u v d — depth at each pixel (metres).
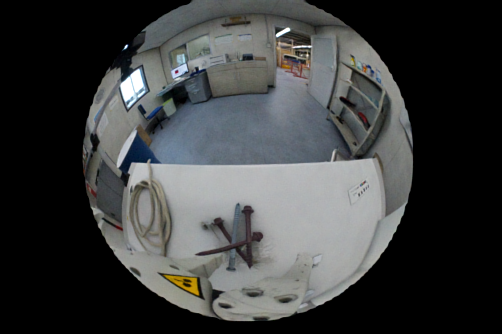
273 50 1.367
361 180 0.154
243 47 1.344
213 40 1.057
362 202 0.119
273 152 1.093
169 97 2.005
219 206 0.172
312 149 1.081
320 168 0.197
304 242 0.117
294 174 0.197
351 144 0.913
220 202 0.176
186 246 0.118
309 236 0.122
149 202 0.165
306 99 1.866
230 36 1.020
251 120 1.426
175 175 0.212
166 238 0.112
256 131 1.289
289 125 1.330
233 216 0.161
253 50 1.419
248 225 0.134
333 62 0.712
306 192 0.173
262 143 1.172
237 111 1.596
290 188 0.182
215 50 1.347
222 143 1.214
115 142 0.547
